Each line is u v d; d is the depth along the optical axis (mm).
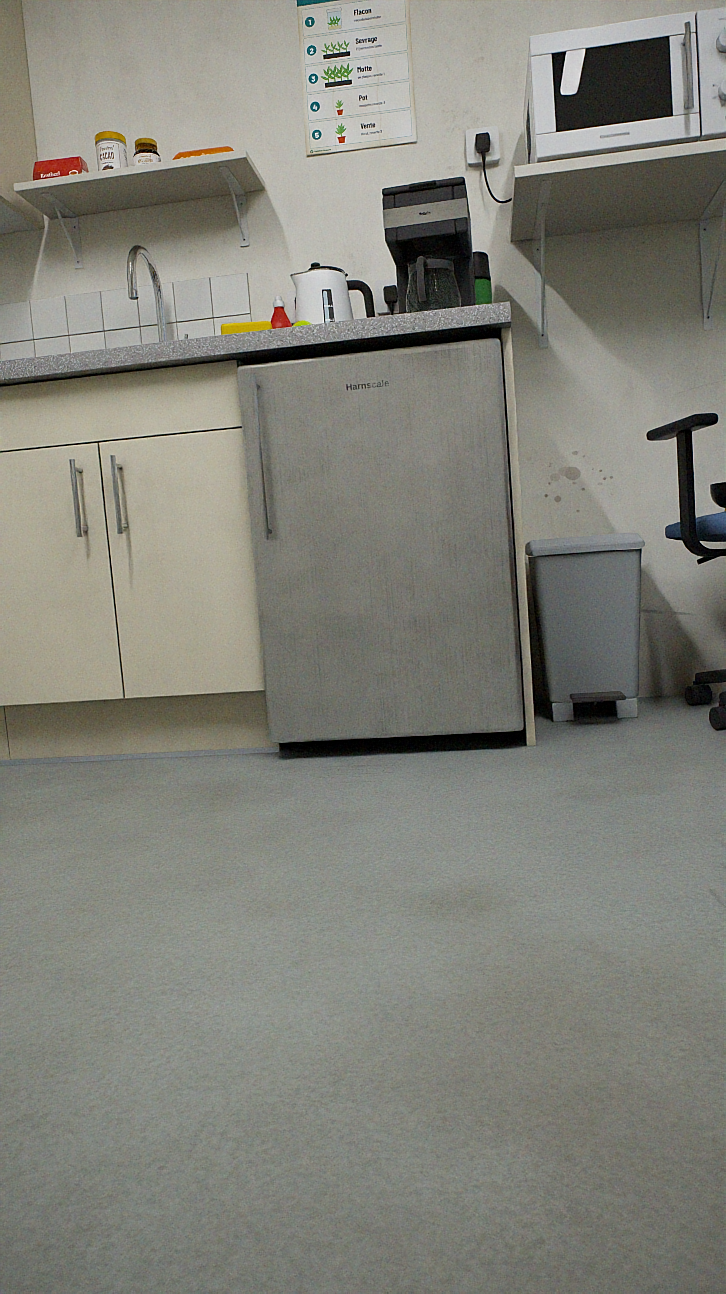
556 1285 490
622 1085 669
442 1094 676
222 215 2412
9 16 2349
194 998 862
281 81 2355
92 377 1931
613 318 2307
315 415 1836
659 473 2332
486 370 1782
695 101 1872
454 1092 677
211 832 1426
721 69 1858
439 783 1629
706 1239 514
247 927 1028
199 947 982
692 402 2303
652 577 2361
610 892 1049
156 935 1024
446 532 1826
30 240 2489
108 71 2412
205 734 2050
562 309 2321
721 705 1910
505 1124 634
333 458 1840
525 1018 778
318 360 1824
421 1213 553
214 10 2358
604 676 2102
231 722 2039
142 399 1922
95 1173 614
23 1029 826
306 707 1903
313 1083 703
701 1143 597
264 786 1709
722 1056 697
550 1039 741
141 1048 776
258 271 2415
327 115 2345
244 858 1281
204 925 1043
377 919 1022
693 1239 515
